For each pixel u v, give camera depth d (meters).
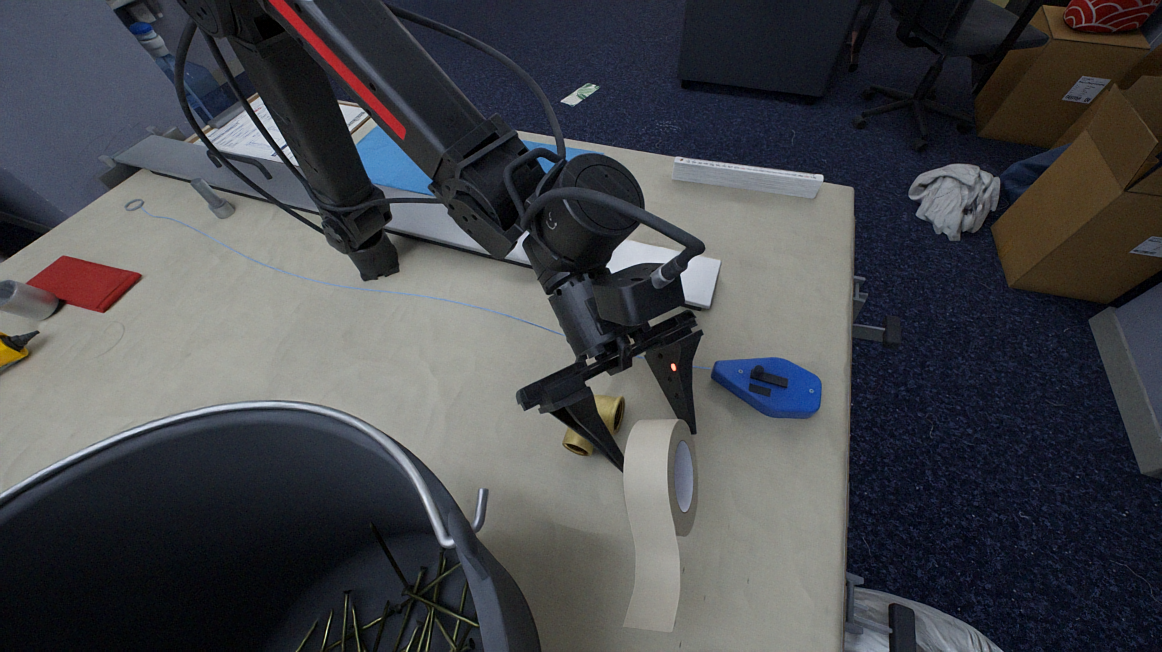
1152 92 1.290
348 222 0.514
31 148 1.582
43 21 1.531
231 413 0.222
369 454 0.226
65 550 0.225
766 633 0.374
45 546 0.217
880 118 2.250
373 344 0.568
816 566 0.401
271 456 0.255
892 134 2.165
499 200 0.314
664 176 0.739
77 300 0.619
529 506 0.443
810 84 2.251
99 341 0.591
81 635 0.245
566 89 2.570
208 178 0.761
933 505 1.185
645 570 0.302
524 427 0.492
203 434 0.224
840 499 0.433
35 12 1.509
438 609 0.370
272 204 0.746
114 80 1.739
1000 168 1.979
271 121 0.896
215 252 0.684
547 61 2.786
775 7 2.048
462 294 0.611
